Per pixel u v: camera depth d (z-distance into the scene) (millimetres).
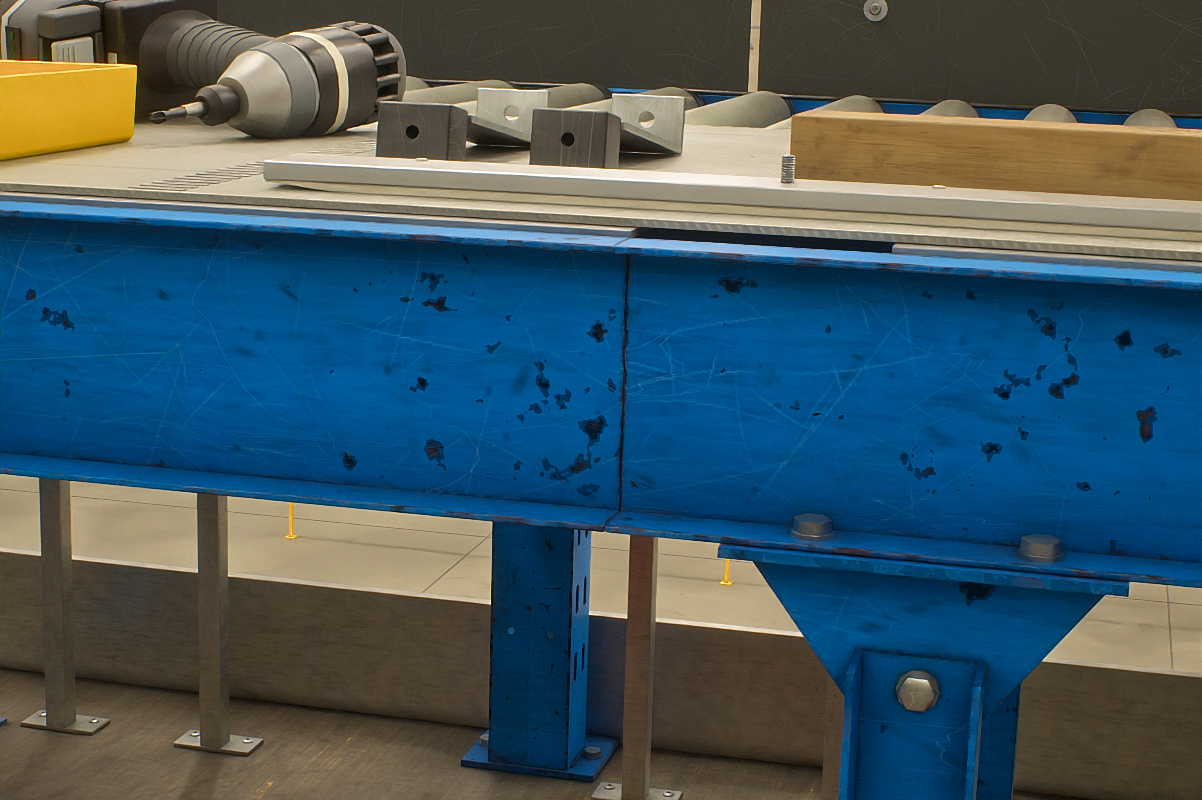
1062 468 758
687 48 1981
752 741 2279
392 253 807
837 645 796
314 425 829
